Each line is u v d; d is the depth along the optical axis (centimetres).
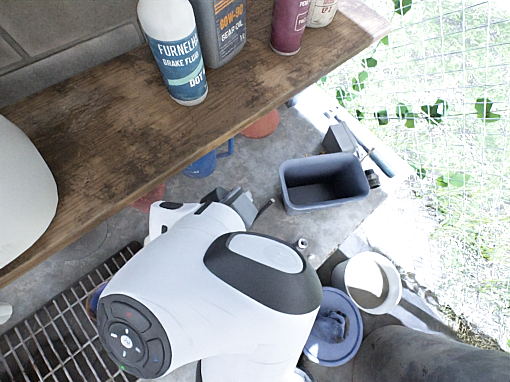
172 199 67.7
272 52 49.3
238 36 44.8
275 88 45.8
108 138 38.8
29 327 51.7
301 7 40.9
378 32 54.6
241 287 18.7
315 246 66.2
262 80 46.2
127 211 65.3
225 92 44.4
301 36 46.9
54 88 41.5
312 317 19.9
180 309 16.5
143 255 19.8
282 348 19.2
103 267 59.0
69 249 59.5
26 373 50.5
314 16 50.7
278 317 18.3
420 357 97.2
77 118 39.7
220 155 68.3
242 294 18.6
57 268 58.7
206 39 40.2
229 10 38.8
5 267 30.7
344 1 57.8
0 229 26.3
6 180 26.0
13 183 26.8
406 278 152.2
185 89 38.5
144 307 15.8
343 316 105.5
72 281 58.0
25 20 38.3
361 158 77.5
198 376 24.0
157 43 31.3
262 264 19.4
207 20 37.3
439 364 88.1
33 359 51.5
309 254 65.3
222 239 22.4
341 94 107.0
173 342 15.9
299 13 41.8
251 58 48.1
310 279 20.8
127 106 41.4
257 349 19.0
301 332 19.6
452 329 143.4
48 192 31.7
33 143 37.4
